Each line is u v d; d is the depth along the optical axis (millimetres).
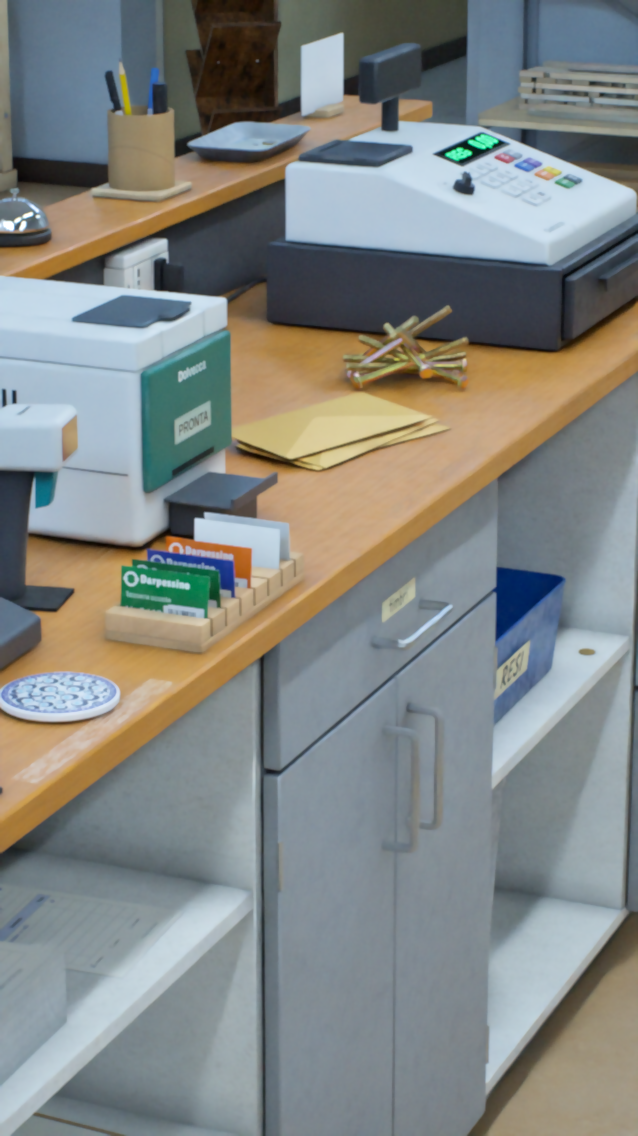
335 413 3206
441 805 3048
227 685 2710
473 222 3546
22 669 2489
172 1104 2876
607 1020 3872
